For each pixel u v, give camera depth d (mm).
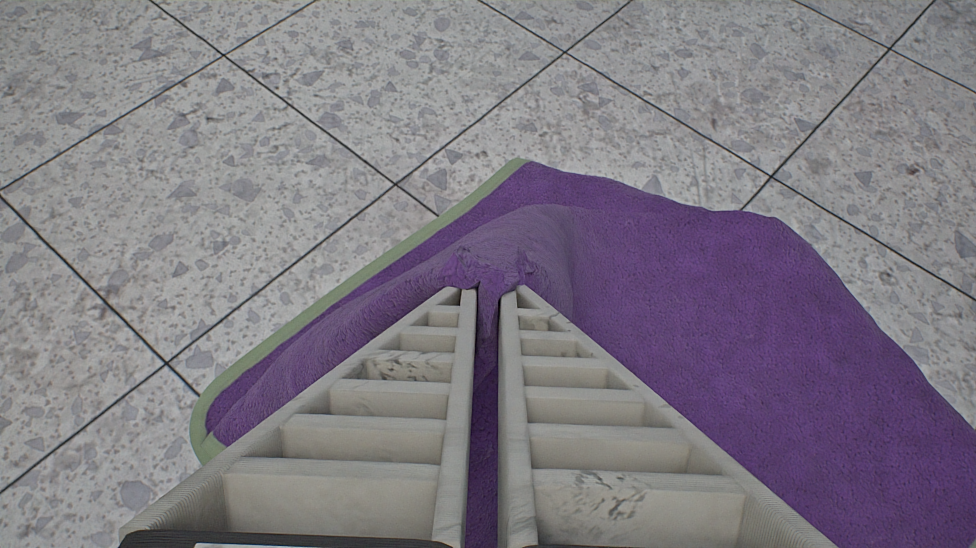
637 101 338
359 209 300
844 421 253
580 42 357
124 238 288
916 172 321
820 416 254
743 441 249
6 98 325
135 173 306
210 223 294
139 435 247
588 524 92
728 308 271
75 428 248
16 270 279
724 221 276
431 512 92
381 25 359
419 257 286
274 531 93
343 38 353
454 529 81
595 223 277
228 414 239
